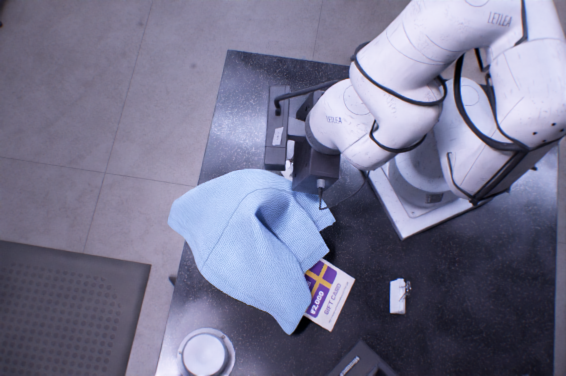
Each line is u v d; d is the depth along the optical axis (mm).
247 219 983
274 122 928
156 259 2031
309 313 1043
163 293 1994
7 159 2153
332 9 2339
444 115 874
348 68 1228
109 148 2162
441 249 1106
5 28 2327
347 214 1130
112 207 2091
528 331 1058
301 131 935
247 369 1043
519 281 1086
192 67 2264
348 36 2300
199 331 1060
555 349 1924
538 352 1046
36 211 2090
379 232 1118
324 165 932
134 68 2265
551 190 1140
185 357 1021
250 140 1180
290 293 1010
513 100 667
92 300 1985
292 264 1008
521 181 1147
